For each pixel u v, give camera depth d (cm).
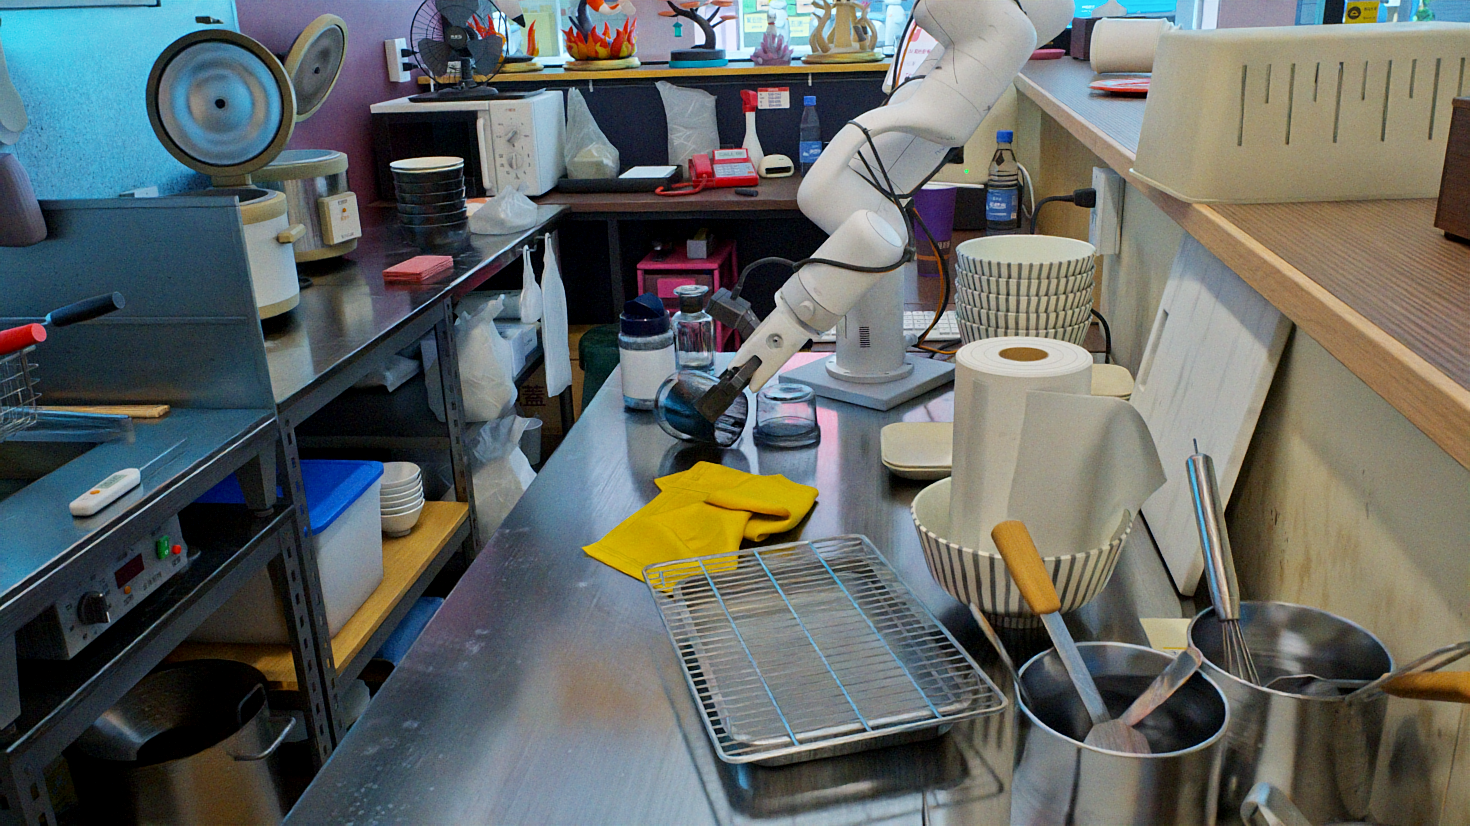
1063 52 333.9
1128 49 266.8
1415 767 75.7
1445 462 71.9
